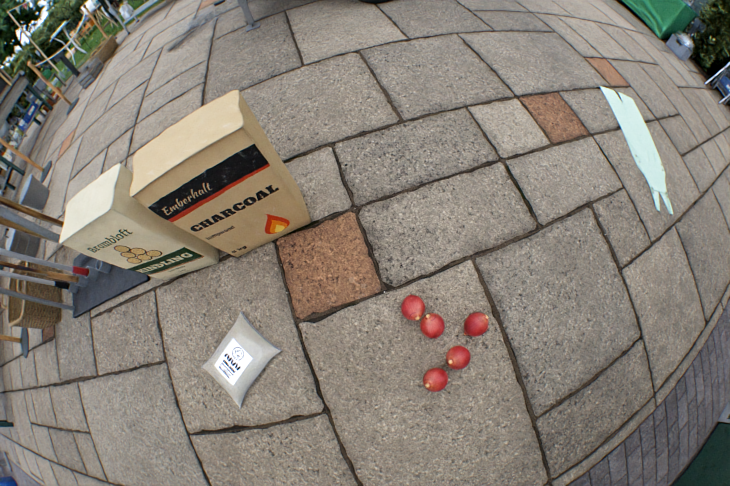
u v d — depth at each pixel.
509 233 0.860
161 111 1.195
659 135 1.000
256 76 1.186
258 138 0.515
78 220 0.404
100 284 0.847
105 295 0.829
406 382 0.735
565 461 0.592
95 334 0.793
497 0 1.430
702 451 0.381
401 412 0.707
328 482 0.634
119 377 0.735
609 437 0.595
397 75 1.116
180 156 0.423
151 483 0.578
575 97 1.068
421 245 0.862
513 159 0.949
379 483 0.630
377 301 0.815
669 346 0.662
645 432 0.561
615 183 0.904
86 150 1.217
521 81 1.096
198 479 0.614
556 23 1.347
